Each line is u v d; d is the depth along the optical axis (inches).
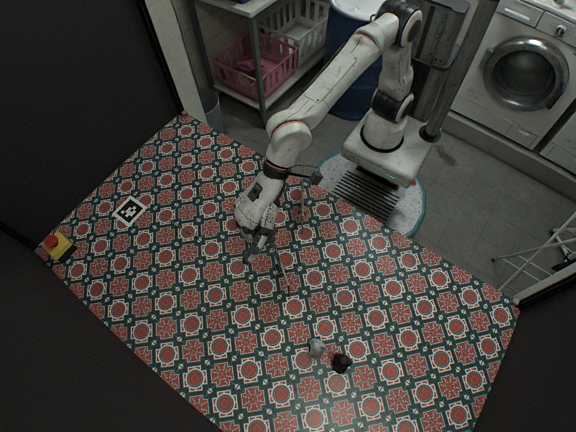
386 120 45.64
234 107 94.74
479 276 69.79
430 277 37.58
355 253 39.14
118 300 36.56
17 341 15.58
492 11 31.79
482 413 30.05
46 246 37.52
